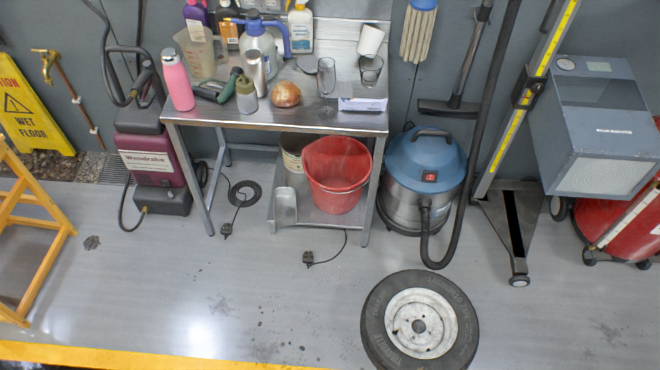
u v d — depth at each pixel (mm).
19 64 2072
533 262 2186
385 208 2176
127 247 2218
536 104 1741
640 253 1992
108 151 2536
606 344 1969
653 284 2126
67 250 2206
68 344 1956
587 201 2057
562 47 1782
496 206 2256
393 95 2050
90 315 2028
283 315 2035
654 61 1798
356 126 1563
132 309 2045
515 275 2069
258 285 2113
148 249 2213
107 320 2016
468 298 2084
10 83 2076
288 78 1694
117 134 1962
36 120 2254
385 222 2216
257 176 2461
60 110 2298
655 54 1772
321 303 2067
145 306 2053
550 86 1630
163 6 1776
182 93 1529
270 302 2068
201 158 2523
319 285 2115
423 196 1942
